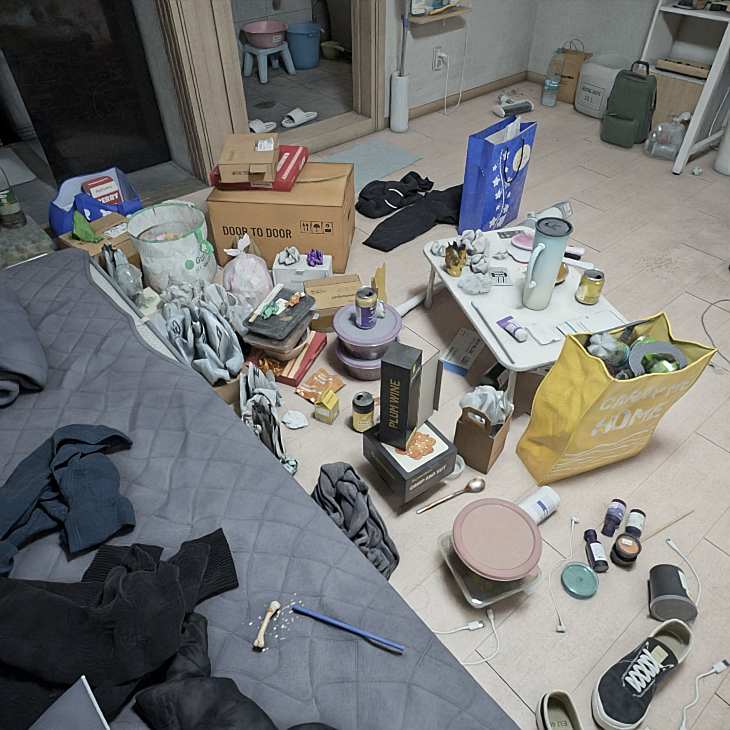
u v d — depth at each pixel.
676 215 2.611
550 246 1.519
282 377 1.820
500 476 1.575
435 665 0.975
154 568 1.054
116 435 1.289
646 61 3.107
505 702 1.173
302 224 2.156
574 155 3.091
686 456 1.622
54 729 0.773
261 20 4.106
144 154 2.964
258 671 0.966
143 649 0.937
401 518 1.481
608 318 1.600
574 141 3.225
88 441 1.234
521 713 1.158
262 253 2.264
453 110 3.590
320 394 1.773
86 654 0.935
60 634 0.966
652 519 1.476
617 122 3.072
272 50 3.935
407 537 1.442
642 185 2.828
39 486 1.144
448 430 1.696
